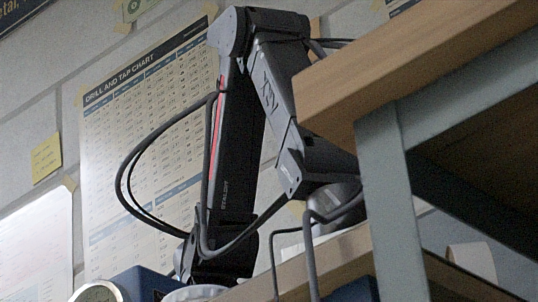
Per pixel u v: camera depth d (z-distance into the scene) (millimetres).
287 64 1496
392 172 1061
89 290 1542
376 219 1055
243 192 1651
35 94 2674
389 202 1053
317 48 1514
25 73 2723
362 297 1239
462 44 1038
